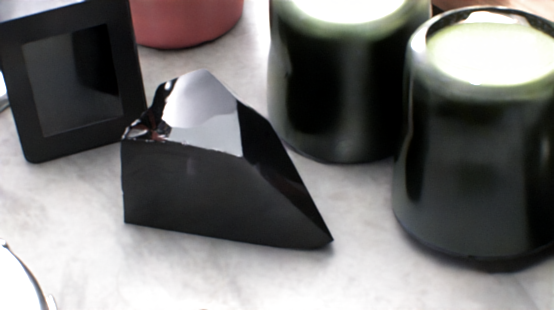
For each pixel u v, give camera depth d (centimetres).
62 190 55.1
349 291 48.7
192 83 51.5
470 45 47.8
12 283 40.6
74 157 57.0
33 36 51.9
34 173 56.2
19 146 58.0
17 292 40.2
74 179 55.6
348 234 51.4
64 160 56.8
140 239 52.1
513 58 46.7
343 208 52.7
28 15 51.1
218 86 51.0
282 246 50.9
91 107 55.7
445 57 47.1
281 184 49.1
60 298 49.5
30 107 54.4
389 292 48.5
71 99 55.0
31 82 53.5
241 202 49.8
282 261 50.4
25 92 53.8
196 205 50.7
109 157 56.8
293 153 56.0
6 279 40.8
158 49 63.8
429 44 48.1
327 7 51.0
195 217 51.2
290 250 50.9
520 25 49.1
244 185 49.0
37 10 51.3
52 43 52.6
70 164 56.6
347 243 50.9
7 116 60.0
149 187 50.8
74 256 51.5
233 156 48.1
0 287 40.5
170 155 49.1
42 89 54.0
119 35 53.5
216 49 63.4
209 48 63.5
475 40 48.2
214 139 48.6
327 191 53.7
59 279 50.4
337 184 54.0
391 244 50.7
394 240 50.9
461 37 48.5
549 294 47.6
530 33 48.4
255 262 50.4
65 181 55.6
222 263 50.5
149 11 61.1
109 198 54.4
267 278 49.6
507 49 47.3
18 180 55.9
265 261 50.4
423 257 49.9
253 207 49.8
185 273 50.2
